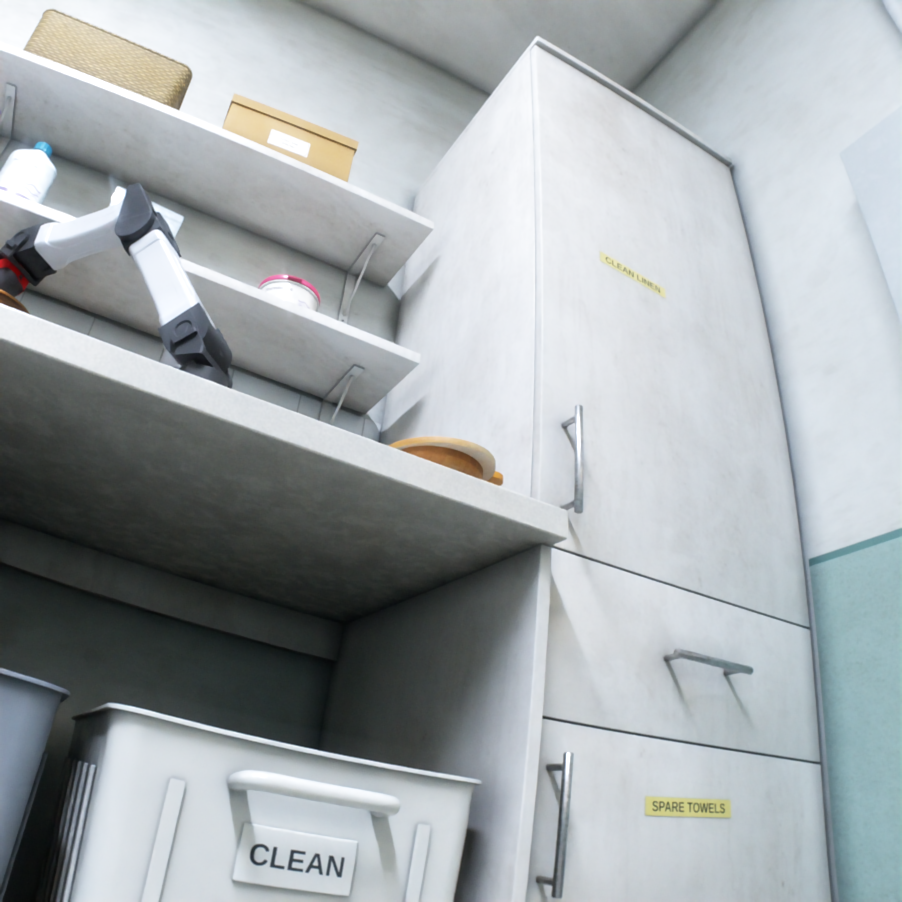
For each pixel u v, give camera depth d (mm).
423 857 669
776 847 857
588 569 927
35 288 1391
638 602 938
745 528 1092
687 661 930
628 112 1520
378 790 686
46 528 1175
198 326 884
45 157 1388
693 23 1959
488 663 870
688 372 1195
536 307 1122
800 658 1025
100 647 1183
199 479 872
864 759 905
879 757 886
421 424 1390
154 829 597
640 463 1050
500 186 1412
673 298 1270
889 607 956
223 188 1577
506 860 692
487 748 804
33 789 620
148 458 847
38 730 600
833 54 1395
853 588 1026
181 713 1187
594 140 1397
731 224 1501
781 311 1369
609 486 1004
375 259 1691
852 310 1196
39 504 1074
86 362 700
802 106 1453
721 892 795
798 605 1073
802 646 1038
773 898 820
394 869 659
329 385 1509
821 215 1327
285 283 1432
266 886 611
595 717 836
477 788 789
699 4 1903
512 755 757
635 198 1364
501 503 824
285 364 1470
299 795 610
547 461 976
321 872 629
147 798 606
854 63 1331
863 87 1293
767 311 1407
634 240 1296
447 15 2126
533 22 2086
